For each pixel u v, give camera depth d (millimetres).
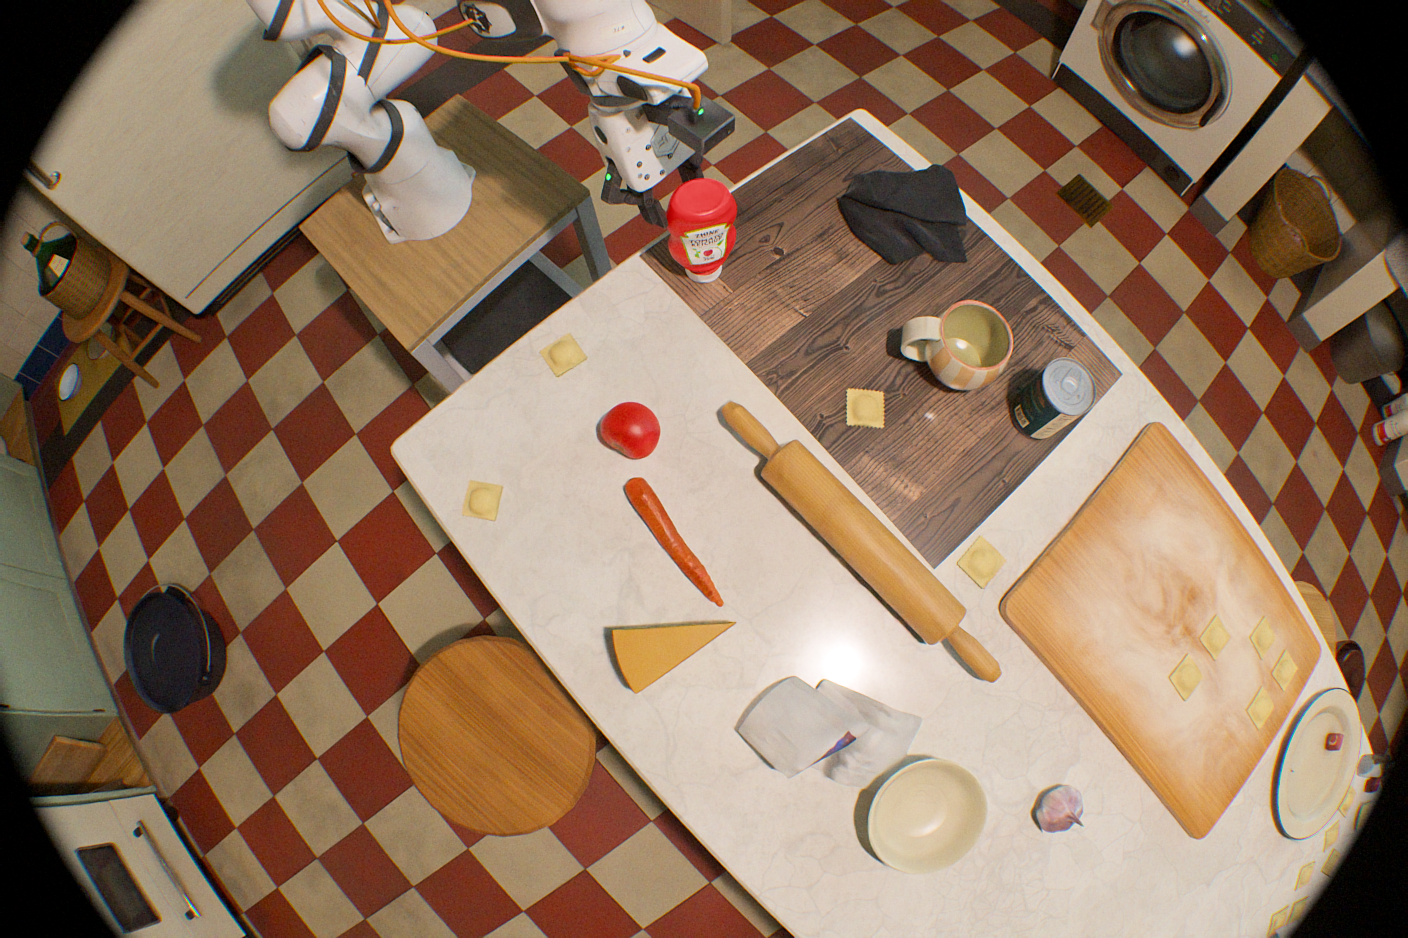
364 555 1605
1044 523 762
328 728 1506
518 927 1390
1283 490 1576
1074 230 1768
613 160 620
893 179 854
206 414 1709
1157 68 1706
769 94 1891
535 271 1485
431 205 987
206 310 1717
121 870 1050
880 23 1971
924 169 856
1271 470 1590
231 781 1469
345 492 1643
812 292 833
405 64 737
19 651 1096
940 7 1998
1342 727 667
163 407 1722
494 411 810
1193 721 679
